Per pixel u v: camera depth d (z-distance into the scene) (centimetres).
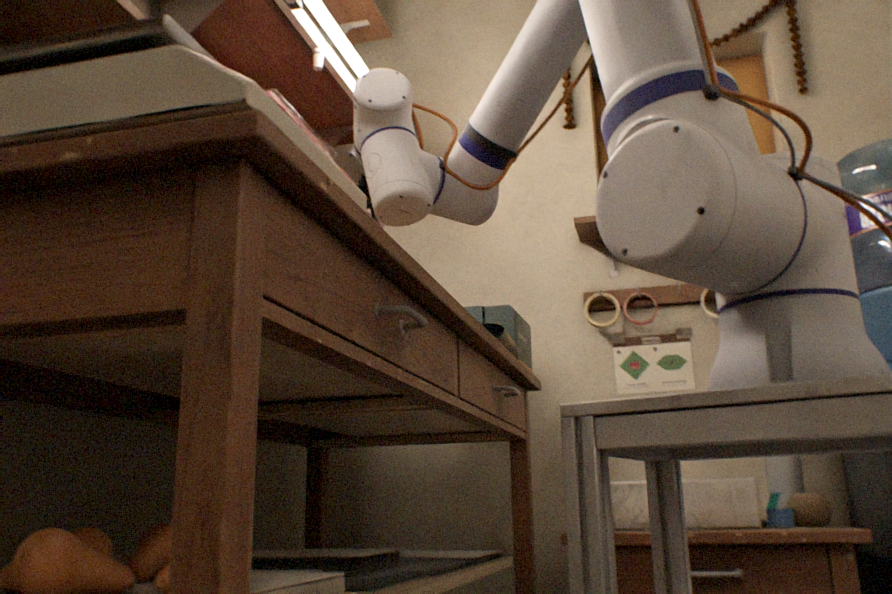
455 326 129.9
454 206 138.1
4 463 119.5
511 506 210.5
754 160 82.8
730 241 79.8
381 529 217.8
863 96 213.7
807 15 223.2
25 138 71.7
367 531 218.7
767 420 80.0
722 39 225.2
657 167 81.8
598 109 245.3
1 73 76.4
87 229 69.6
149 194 68.8
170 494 158.8
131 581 83.6
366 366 92.5
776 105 81.2
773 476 183.9
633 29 90.8
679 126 80.6
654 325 212.7
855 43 217.8
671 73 85.6
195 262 65.0
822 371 84.5
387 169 128.8
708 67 84.8
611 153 90.6
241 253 64.6
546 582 203.6
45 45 72.9
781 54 222.3
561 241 225.2
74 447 134.0
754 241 81.9
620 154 85.8
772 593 152.8
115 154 66.1
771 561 154.2
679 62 87.4
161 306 65.7
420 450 220.5
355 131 139.9
